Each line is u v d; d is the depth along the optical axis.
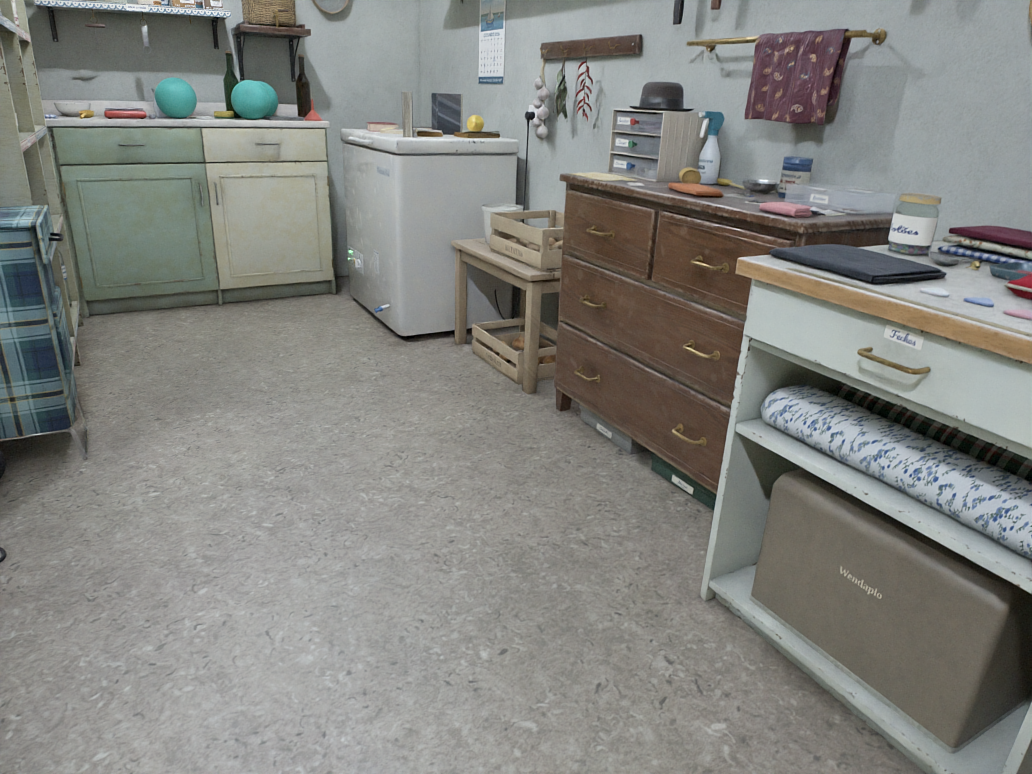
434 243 3.035
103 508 1.823
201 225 3.392
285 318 3.408
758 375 1.388
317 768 1.142
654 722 1.255
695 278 1.773
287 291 3.757
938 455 1.145
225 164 3.350
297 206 3.574
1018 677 1.166
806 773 1.165
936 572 1.115
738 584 1.533
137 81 3.414
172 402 2.455
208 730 1.201
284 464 2.077
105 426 2.262
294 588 1.560
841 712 1.287
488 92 3.356
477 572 1.638
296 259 3.663
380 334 3.232
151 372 2.705
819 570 1.314
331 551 1.692
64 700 1.245
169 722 1.213
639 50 2.371
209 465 2.054
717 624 1.501
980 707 1.120
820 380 1.489
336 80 3.845
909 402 1.073
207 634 1.416
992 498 1.035
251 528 1.767
